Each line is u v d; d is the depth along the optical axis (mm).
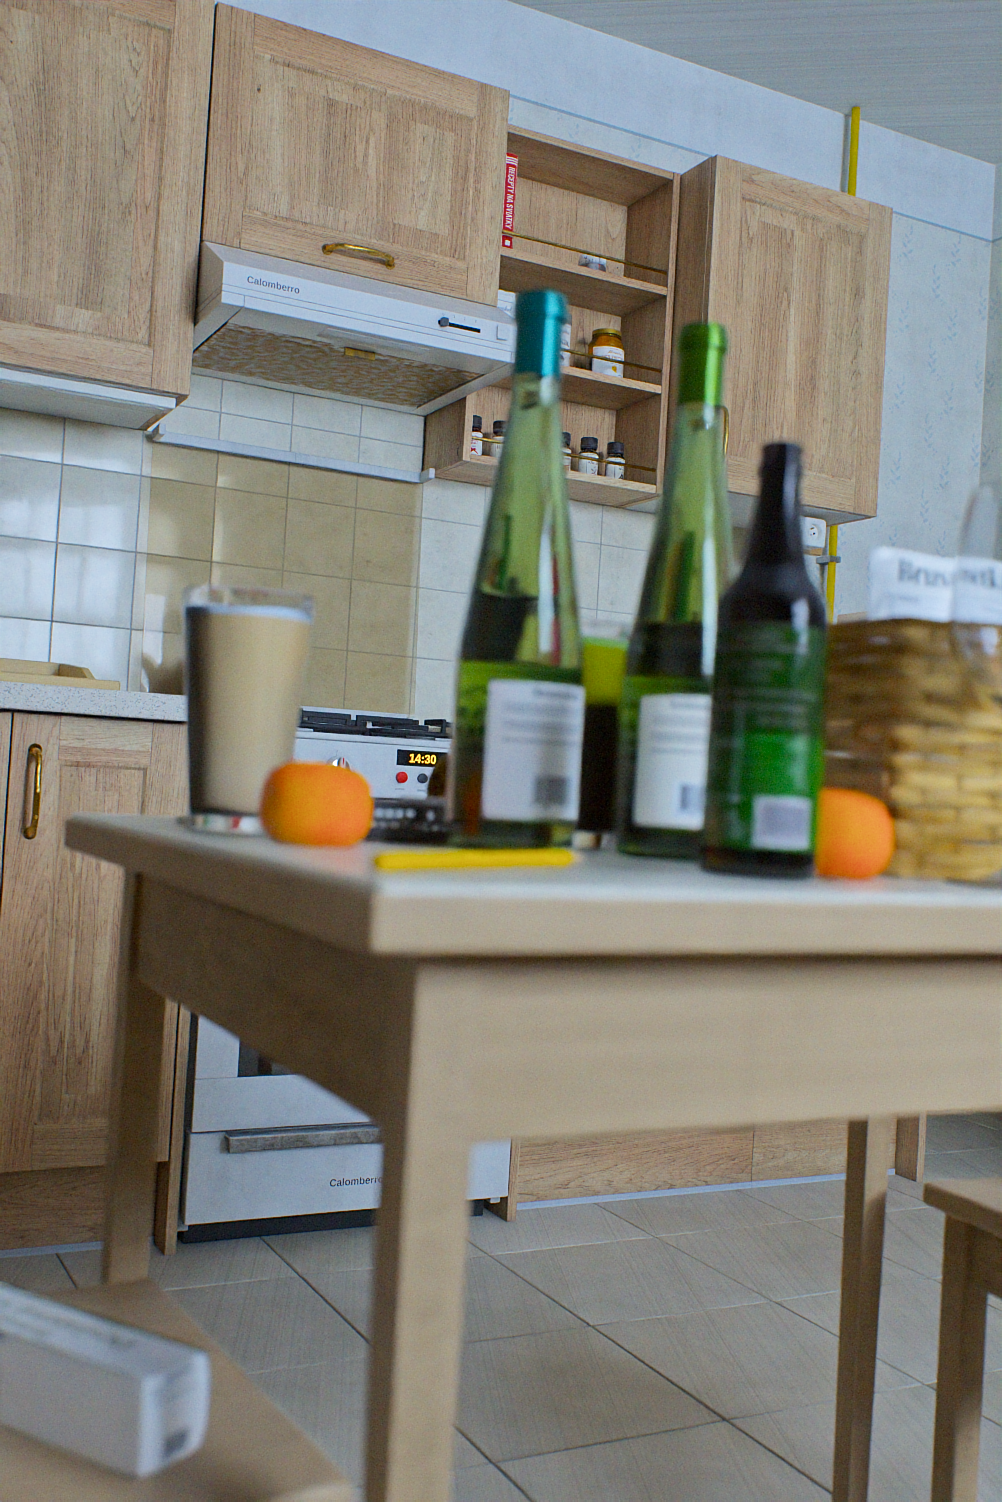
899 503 3818
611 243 3384
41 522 2810
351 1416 1796
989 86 3538
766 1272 2435
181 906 951
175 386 2593
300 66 2698
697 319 3153
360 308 2593
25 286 2475
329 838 783
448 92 2835
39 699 2208
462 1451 1720
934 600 902
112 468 2871
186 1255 2350
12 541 2785
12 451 2784
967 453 3927
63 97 2502
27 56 2474
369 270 2762
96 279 2529
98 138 2529
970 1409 1293
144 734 2322
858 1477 1364
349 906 573
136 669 2895
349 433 3100
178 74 2592
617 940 602
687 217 3213
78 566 2842
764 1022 691
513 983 629
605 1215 2707
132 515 2890
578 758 851
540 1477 1667
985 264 3953
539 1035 635
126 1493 674
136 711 2276
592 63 3381
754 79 3571
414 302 2652
